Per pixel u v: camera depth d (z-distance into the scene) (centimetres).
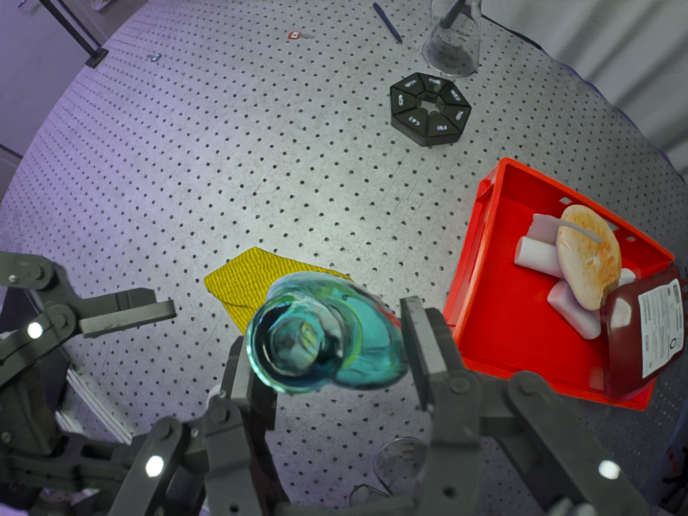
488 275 39.8
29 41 78.5
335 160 43.8
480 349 38.1
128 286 41.8
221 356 39.6
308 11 50.5
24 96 96.9
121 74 50.6
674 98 30.4
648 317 25.9
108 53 52.9
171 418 7.4
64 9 85.6
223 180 44.0
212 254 42.1
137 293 9.6
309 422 37.6
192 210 43.4
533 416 5.9
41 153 48.7
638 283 27.9
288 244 41.9
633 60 32.7
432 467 5.2
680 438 98.4
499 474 34.6
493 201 33.5
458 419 6.5
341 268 41.1
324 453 36.7
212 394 30.5
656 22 22.4
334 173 43.4
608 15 29.5
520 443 6.9
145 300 9.7
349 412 37.7
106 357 39.9
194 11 52.9
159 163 45.3
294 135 44.8
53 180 46.8
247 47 49.0
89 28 109.8
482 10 48.7
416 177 42.9
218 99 46.9
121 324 8.8
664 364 24.6
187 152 45.5
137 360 39.7
